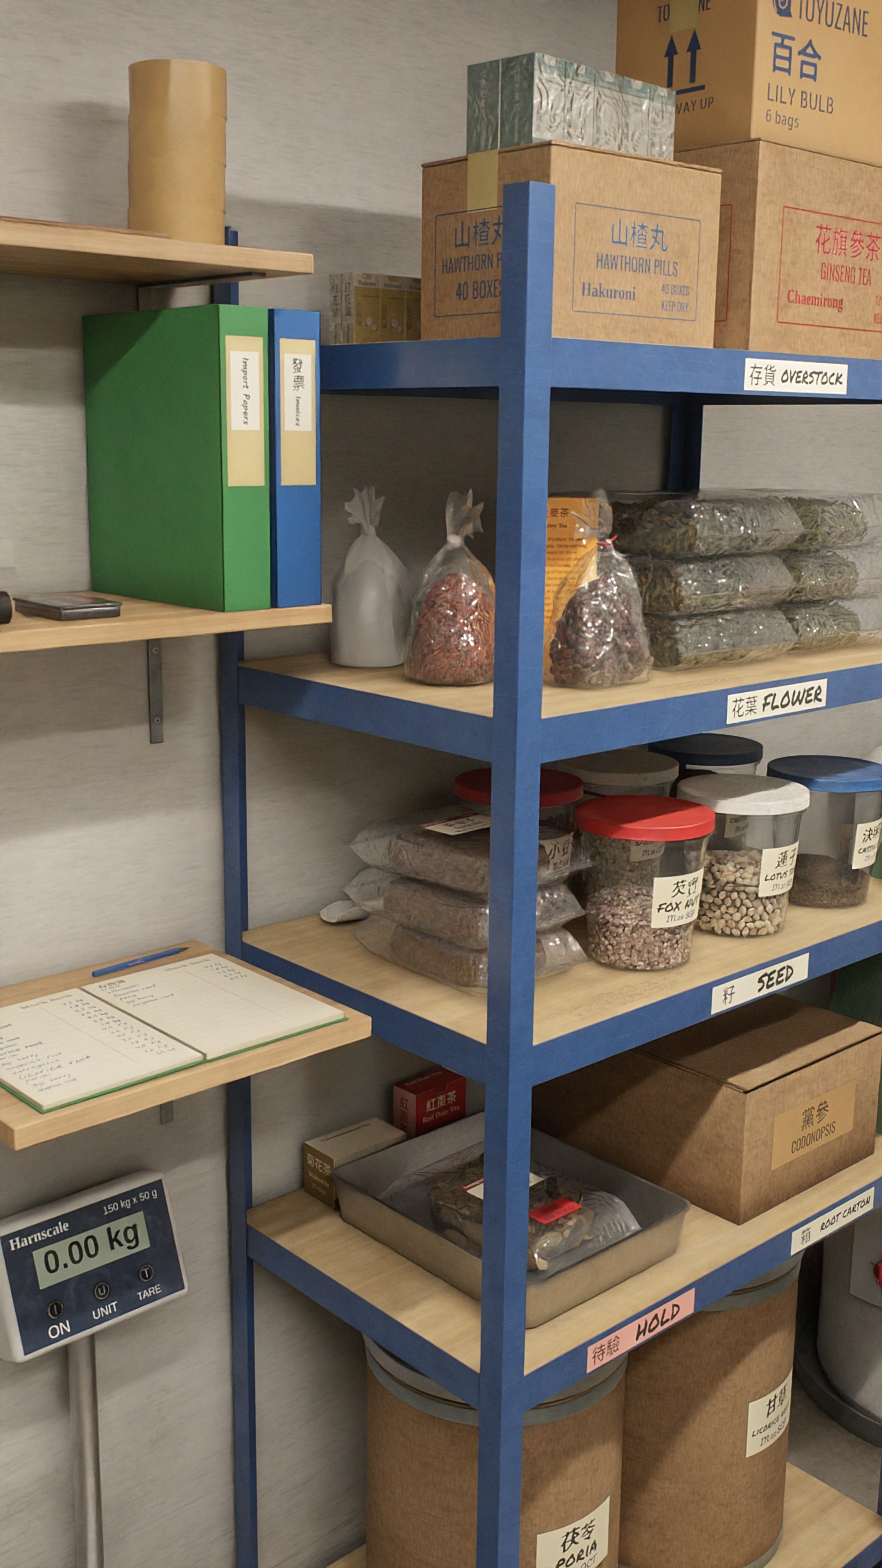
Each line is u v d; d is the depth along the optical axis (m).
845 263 1.953
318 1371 2.301
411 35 2.009
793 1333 2.345
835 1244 2.926
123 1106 1.547
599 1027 1.752
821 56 1.881
